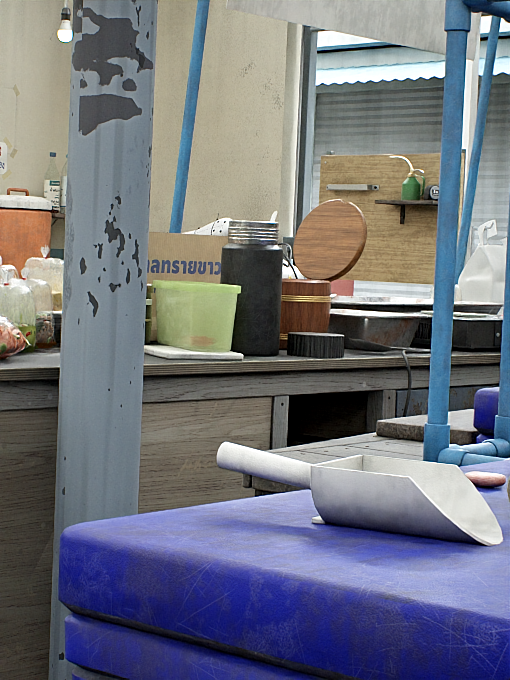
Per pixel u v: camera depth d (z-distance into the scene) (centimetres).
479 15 412.1
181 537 110.5
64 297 217.6
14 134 734.3
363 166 656.2
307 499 130.4
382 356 283.5
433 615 92.0
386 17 384.7
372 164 652.8
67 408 216.7
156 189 753.0
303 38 688.9
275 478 121.8
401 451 215.2
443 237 192.6
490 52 418.0
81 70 213.9
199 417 250.6
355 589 96.2
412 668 92.8
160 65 750.3
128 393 216.6
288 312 288.5
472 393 305.1
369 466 123.3
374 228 652.4
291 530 115.3
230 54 717.3
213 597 102.9
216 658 103.7
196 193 733.8
